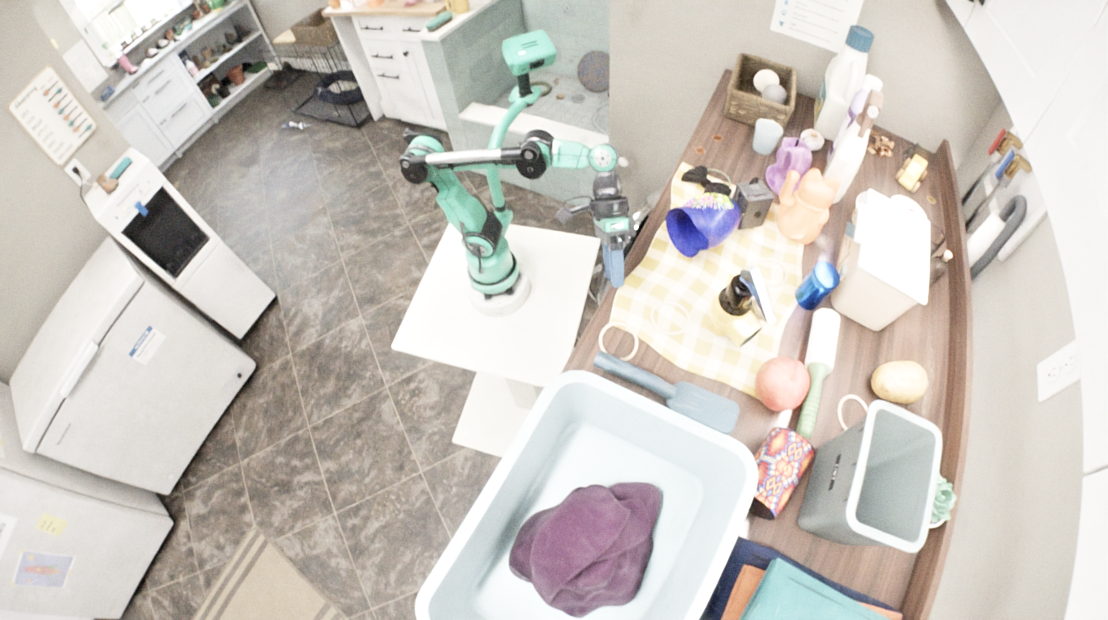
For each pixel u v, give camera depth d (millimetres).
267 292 2047
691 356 664
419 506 1532
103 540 1164
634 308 723
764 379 568
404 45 2074
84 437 1143
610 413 565
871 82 640
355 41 2392
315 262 2240
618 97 1392
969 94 649
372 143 2728
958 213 657
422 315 998
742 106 894
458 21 1735
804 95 985
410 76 2268
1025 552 268
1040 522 265
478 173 2408
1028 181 475
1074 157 157
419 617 413
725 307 605
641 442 583
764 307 544
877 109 568
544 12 2030
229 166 2950
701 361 657
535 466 575
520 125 1949
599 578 454
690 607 383
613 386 528
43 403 976
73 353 1066
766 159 868
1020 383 413
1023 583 244
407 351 956
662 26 1084
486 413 1680
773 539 503
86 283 1247
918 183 745
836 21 772
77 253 1334
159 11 2778
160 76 2721
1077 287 149
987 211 631
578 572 463
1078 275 149
